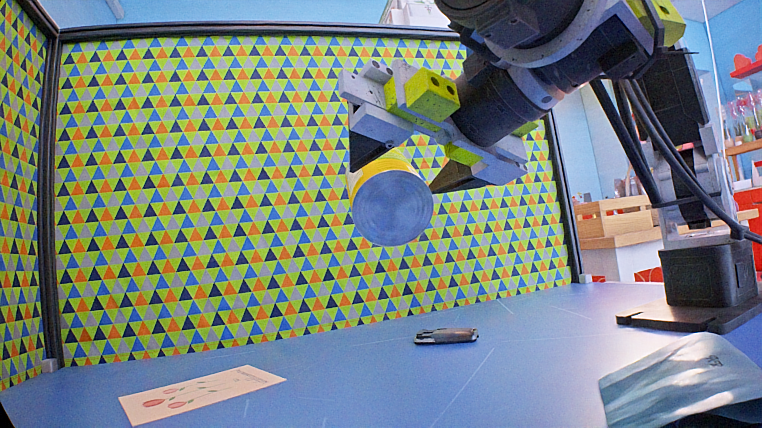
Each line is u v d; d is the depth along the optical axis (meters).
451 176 0.354
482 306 0.664
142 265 0.562
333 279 0.642
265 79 0.662
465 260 0.716
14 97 0.458
